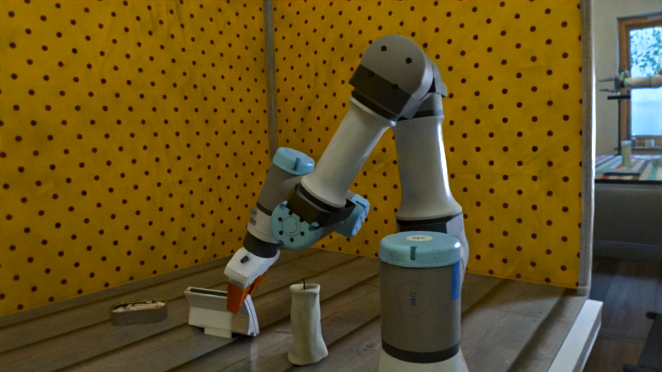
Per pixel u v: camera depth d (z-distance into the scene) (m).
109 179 1.025
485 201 1.014
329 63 1.263
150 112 1.101
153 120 1.108
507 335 0.713
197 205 1.216
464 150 1.036
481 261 1.032
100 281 1.012
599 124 3.707
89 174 0.989
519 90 0.944
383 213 1.194
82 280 0.979
